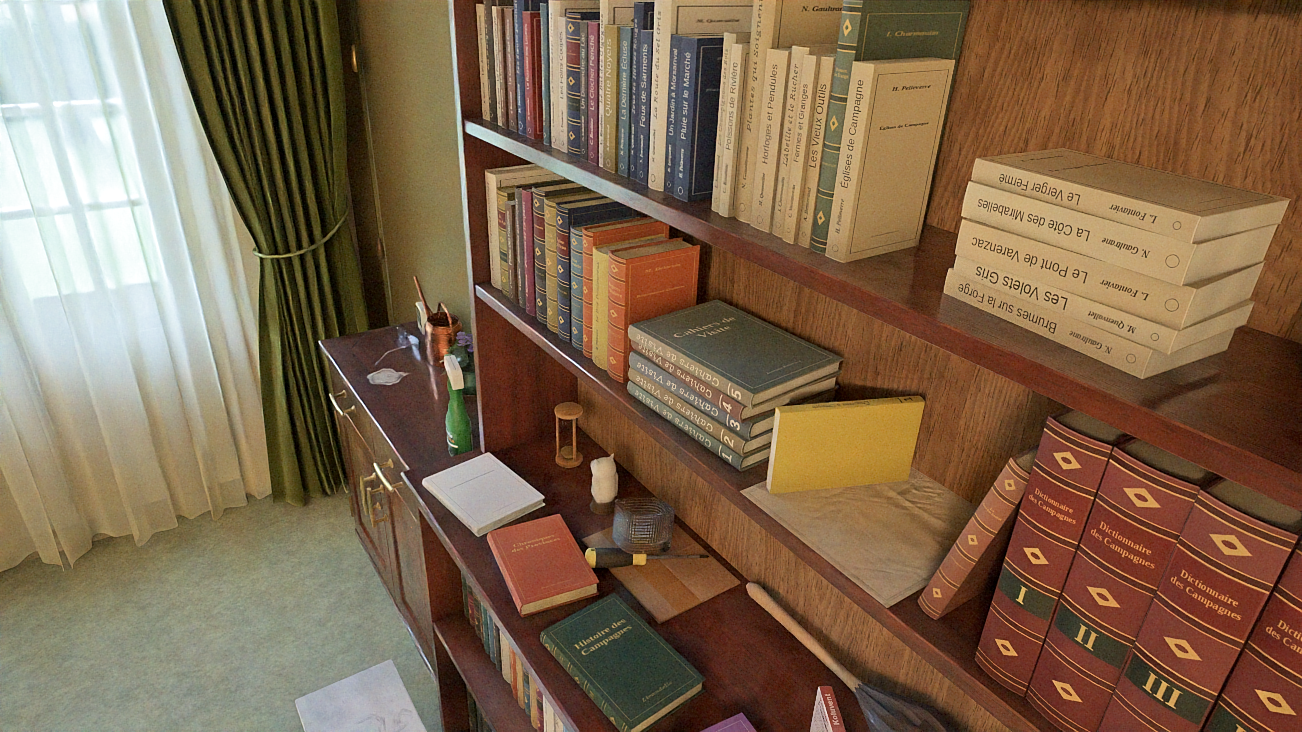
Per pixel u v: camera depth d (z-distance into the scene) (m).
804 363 0.991
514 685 1.568
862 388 1.023
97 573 2.551
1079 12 0.704
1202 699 0.551
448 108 2.046
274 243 2.531
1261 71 0.606
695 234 0.882
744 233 0.831
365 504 2.145
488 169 1.404
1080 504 0.594
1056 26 0.722
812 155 0.761
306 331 2.690
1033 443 0.838
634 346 1.103
